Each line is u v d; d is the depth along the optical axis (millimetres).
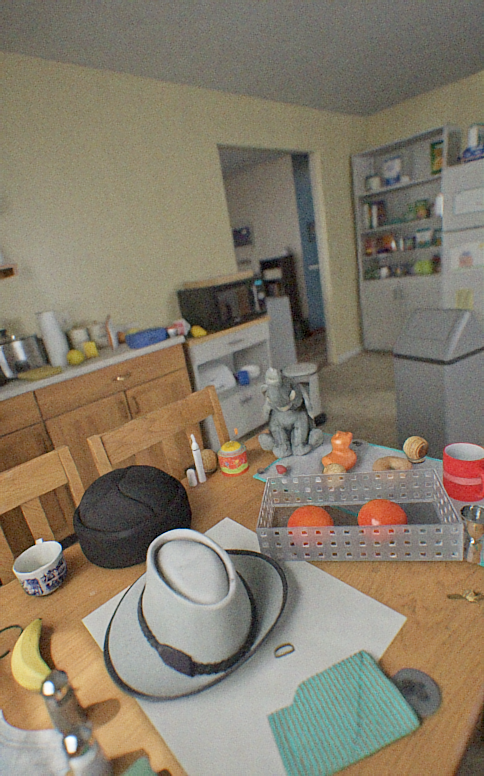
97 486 810
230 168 5427
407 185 3871
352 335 4547
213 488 1006
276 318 3737
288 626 603
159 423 1130
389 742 445
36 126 2119
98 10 1801
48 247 2232
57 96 2170
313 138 3668
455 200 3173
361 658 532
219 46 2282
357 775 424
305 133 3585
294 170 5235
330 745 449
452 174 3131
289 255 5603
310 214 5570
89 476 2062
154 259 2696
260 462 1092
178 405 1173
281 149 3438
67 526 2007
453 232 3263
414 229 4201
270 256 5946
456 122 3646
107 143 2386
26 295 2185
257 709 500
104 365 2016
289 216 5477
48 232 2222
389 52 2740
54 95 2160
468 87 3501
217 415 1267
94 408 2029
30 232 2160
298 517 741
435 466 932
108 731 506
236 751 461
